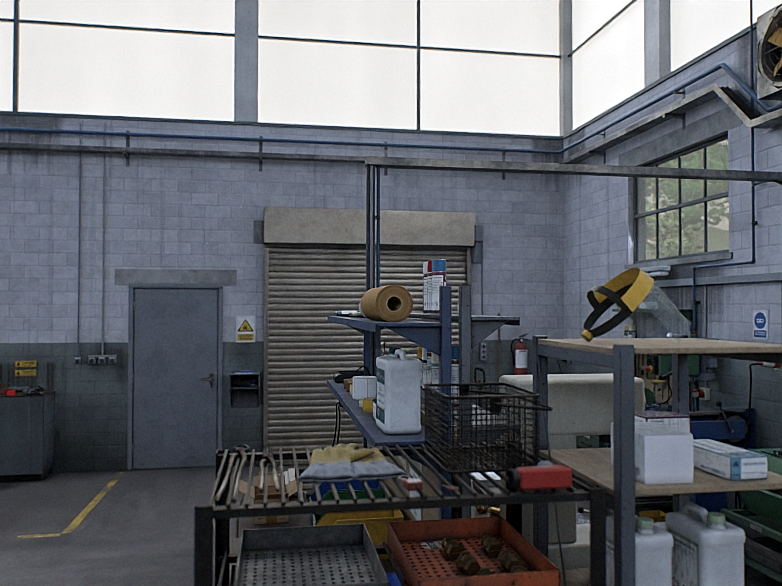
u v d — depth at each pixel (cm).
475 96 871.3
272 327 806.4
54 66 787.5
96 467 774.2
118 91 798.7
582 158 800.8
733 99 534.7
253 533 200.8
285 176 816.2
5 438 721.7
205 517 147.9
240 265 805.4
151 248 788.9
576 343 190.6
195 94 813.3
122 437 779.5
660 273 626.3
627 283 205.5
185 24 813.0
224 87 819.1
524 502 160.5
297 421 806.5
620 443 165.1
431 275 307.1
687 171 451.9
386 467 176.3
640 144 692.5
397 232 815.2
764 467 179.8
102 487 704.5
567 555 236.3
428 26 862.8
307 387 810.7
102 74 796.1
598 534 162.9
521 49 882.9
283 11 832.7
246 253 806.8
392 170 838.1
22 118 768.3
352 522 270.0
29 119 769.5
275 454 206.2
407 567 176.7
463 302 223.9
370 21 850.5
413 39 859.2
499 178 860.9
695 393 579.3
